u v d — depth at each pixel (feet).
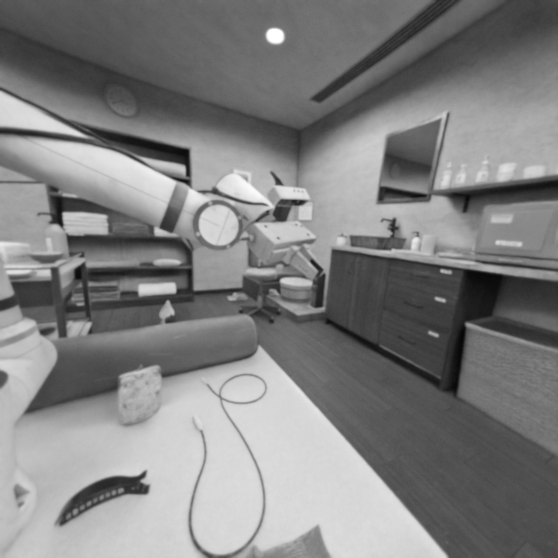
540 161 5.160
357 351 6.960
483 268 4.570
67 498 1.367
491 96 5.795
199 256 11.252
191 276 10.251
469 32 6.180
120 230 8.760
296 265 1.495
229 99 9.790
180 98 9.727
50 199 7.748
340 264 7.904
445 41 6.578
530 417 4.361
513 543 2.999
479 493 3.438
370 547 1.210
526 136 5.324
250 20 6.161
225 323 2.541
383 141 8.179
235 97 9.607
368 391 5.253
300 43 6.731
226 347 2.448
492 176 5.770
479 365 4.870
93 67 8.516
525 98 5.353
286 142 12.084
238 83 8.683
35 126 0.944
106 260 8.862
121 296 9.570
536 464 3.978
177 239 10.639
